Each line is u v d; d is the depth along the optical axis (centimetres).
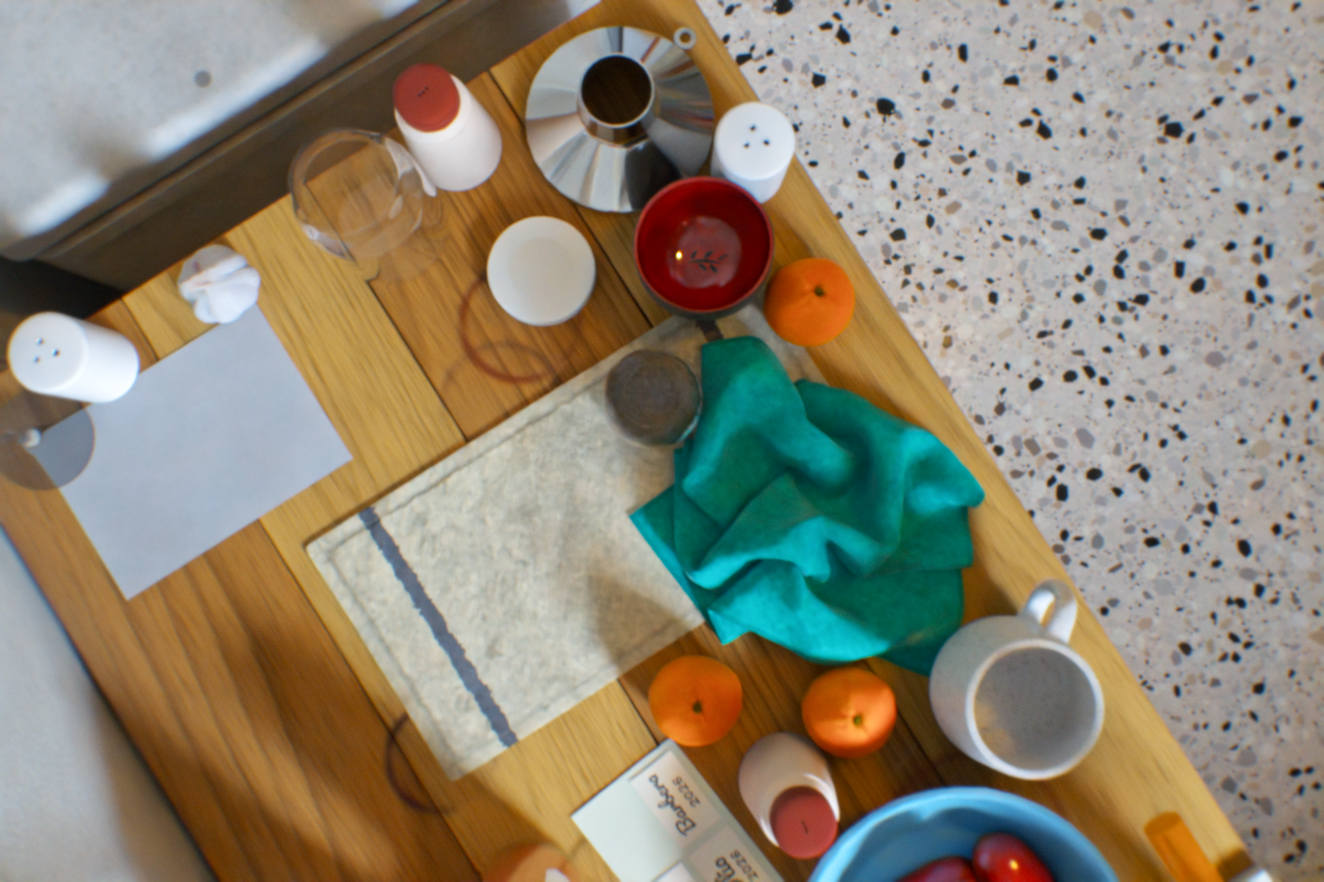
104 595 78.2
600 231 79.3
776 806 67.1
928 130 168.8
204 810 77.6
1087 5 169.6
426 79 68.6
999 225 168.2
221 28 83.0
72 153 82.6
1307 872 164.1
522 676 77.7
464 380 78.9
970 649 71.6
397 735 77.8
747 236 77.1
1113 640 165.6
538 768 77.7
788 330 75.2
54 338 71.4
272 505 78.4
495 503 78.2
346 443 78.7
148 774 79.2
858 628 75.2
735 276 77.5
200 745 77.8
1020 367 167.3
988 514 78.5
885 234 168.1
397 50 90.2
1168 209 168.3
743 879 77.1
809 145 168.7
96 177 82.8
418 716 77.6
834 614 74.9
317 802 77.6
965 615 78.2
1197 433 166.9
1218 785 164.7
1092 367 167.3
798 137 168.7
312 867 77.4
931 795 70.7
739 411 76.1
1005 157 168.6
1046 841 74.1
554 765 77.7
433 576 78.0
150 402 78.7
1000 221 168.2
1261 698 165.2
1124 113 168.9
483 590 78.0
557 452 78.4
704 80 78.8
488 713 77.6
